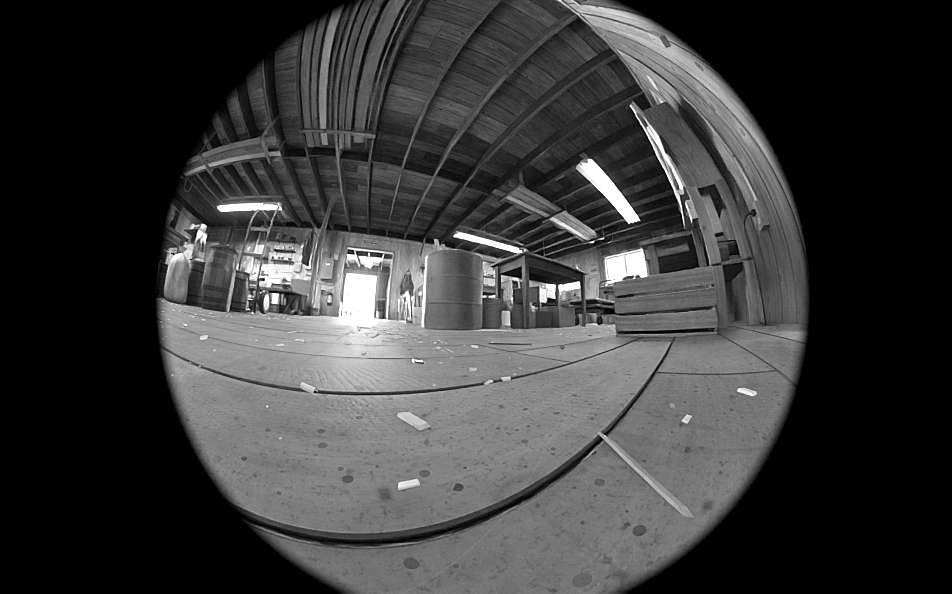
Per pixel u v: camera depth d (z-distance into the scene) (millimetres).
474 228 5412
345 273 8367
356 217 4397
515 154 2638
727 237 608
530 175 3152
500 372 248
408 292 3418
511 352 421
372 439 77
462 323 1421
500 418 119
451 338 746
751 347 96
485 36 648
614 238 5050
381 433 85
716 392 67
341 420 86
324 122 1242
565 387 176
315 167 2120
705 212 457
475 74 1196
